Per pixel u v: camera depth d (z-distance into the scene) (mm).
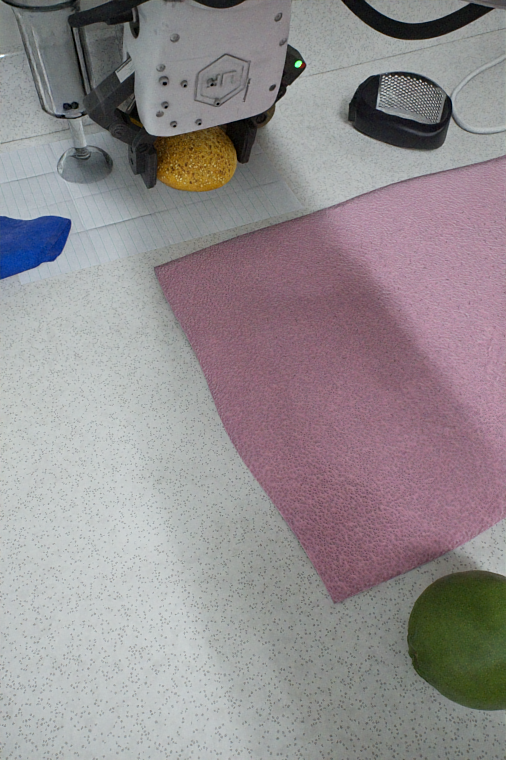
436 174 593
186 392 453
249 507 402
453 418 438
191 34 370
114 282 517
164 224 558
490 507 398
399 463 416
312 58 685
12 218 555
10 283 515
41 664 349
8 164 605
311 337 479
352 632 359
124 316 495
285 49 415
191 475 415
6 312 497
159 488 409
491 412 440
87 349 476
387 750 327
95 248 539
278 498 400
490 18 739
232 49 391
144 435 432
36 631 359
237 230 555
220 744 327
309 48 675
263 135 637
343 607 367
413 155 618
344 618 363
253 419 434
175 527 394
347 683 344
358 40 691
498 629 303
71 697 340
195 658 350
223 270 519
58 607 366
